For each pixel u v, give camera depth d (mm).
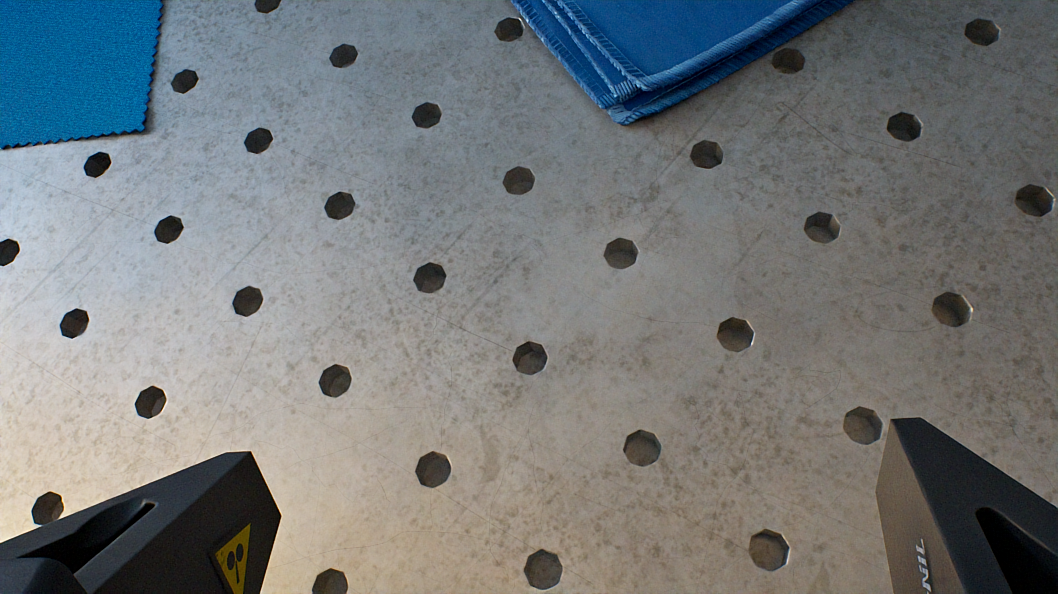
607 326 305
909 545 116
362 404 308
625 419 292
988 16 327
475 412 301
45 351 336
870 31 332
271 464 305
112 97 376
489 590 279
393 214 335
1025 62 318
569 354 304
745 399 289
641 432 295
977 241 296
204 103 368
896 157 312
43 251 353
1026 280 289
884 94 322
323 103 359
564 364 302
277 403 313
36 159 371
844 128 319
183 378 323
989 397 277
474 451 296
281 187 347
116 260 346
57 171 367
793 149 319
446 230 329
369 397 309
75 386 328
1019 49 320
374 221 335
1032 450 270
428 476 308
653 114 333
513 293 315
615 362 300
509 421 298
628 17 338
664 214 317
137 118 369
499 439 296
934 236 299
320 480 301
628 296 308
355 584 286
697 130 328
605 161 329
